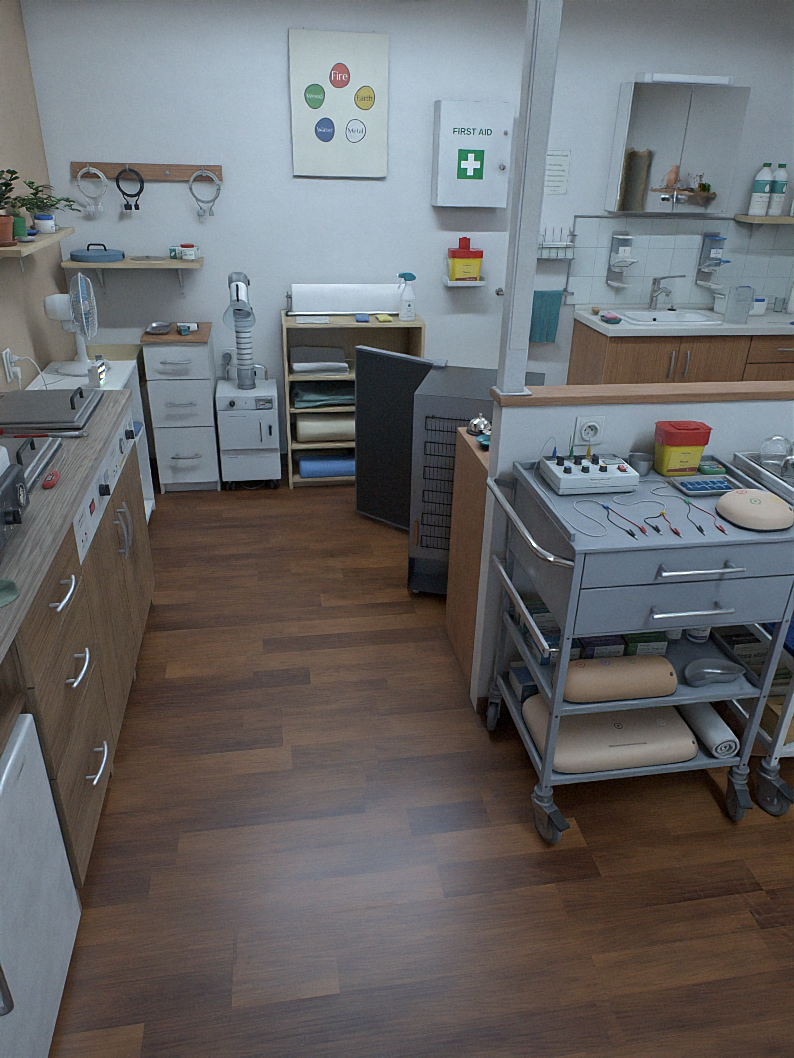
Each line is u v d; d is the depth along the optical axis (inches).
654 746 78.98
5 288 112.80
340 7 135.08
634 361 154.46
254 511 147.94
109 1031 60.61
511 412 79.07
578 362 166.78
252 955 66.64
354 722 94.14
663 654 81.78
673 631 83.17
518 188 70.16
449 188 145.96
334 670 103.44
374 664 104.89
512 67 143.87
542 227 157.94
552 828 76.54
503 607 87.10
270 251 151.11
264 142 142.46
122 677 89.48
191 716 94.32
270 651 106.95
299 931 68.80
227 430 148.76
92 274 147.52
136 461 105.70
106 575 84.02
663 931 69.78
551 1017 62.54
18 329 117.70
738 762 80.20
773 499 69.21
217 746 89.73
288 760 87.99
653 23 144.59
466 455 95.15
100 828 78.54
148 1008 62.31
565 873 75.14
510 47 142.34
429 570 125.21
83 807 70.01
